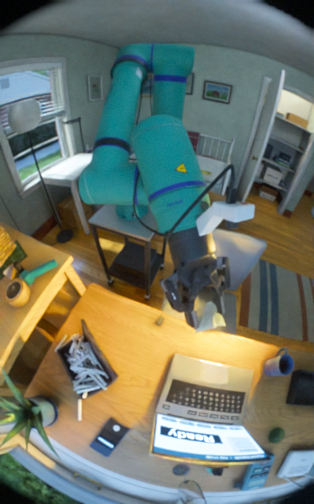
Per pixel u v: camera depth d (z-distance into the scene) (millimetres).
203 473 230
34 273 524
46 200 1749
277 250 1919
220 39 780
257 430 321
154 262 1433
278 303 1430
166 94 434
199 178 227
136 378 472
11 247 605
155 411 392
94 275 1570
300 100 1371
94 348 438
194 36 834
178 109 491
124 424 363
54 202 1889
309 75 707
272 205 2682
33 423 244
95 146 334
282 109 1687
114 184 334
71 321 581
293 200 2231
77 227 1950
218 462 167
